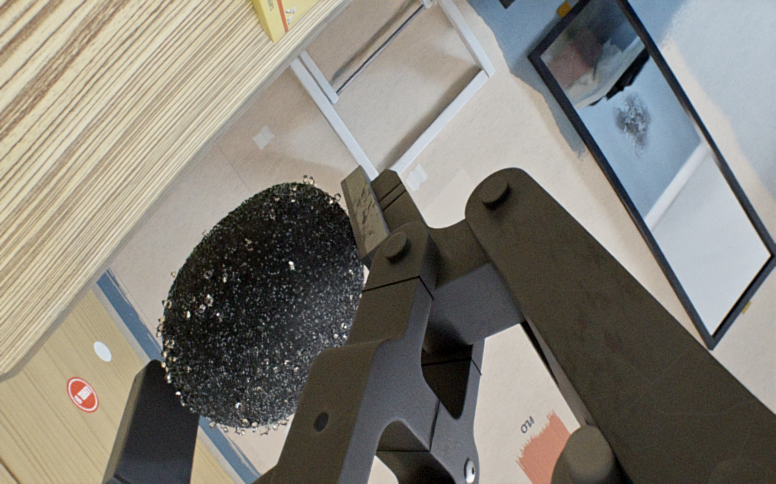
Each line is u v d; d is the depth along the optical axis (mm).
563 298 51
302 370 107
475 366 80
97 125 290
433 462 66
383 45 995
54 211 317
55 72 223
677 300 1101
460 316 77
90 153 306
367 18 1021
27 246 318
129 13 239
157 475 105
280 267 95
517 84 1055
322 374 61
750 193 1123
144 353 976
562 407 1070
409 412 61
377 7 1023
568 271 52
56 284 407
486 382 1050
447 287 74
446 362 82
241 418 113
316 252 99
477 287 73
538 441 1064
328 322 105
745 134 1121
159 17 264
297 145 1007
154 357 977
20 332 412
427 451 64
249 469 998
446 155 1039
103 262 475
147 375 120
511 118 1054
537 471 1064
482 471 1051
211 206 990
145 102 322
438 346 82
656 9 1094
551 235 58
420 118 1033
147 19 256
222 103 443
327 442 53
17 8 180
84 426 673
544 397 1065
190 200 985
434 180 1037
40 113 235
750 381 1125
